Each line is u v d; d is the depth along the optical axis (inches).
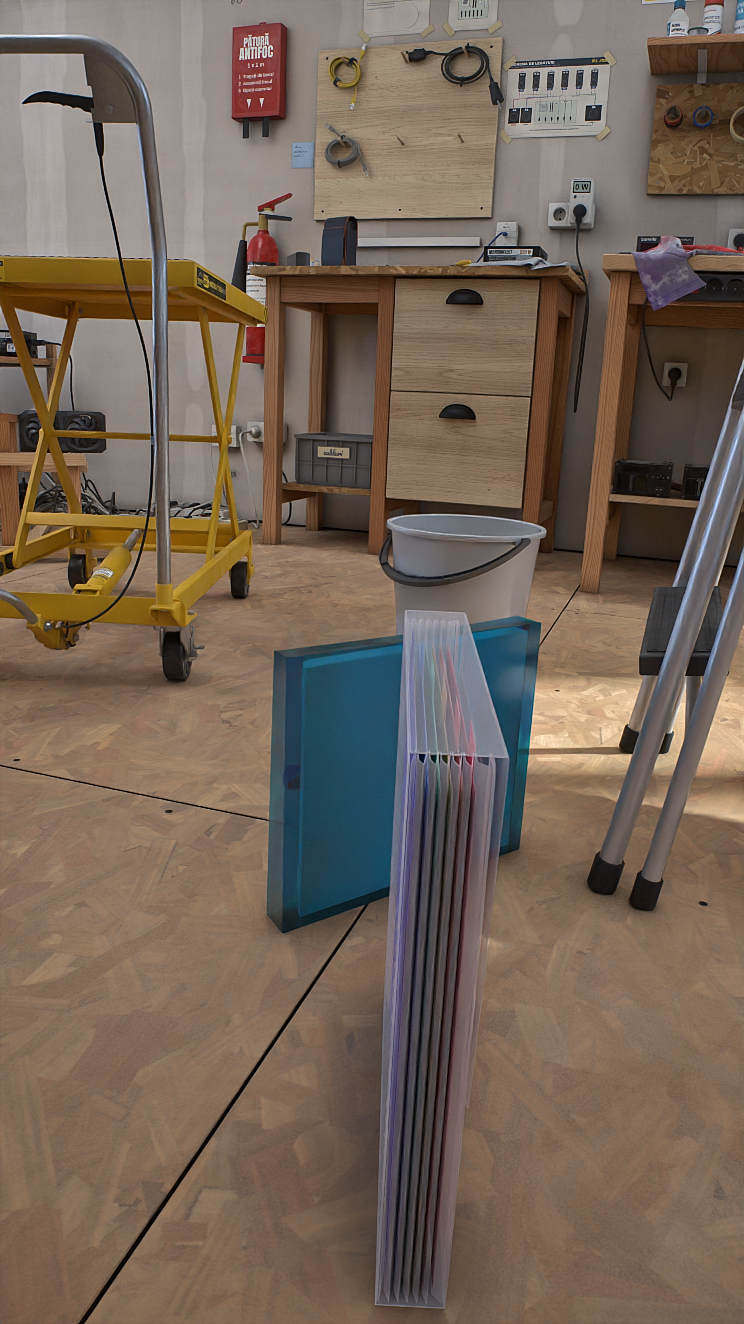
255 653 64.82
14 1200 20.35
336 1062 25.37
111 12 116.61
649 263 80.04
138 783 42.80
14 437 97.29
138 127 43.94
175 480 130.97
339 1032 26.60
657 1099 24.40
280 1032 26.72
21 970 28.67
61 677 57.66
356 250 114.46
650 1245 19.94
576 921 32.92
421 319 98.10
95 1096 23.65
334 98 109.96
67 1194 20.62
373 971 29.56
